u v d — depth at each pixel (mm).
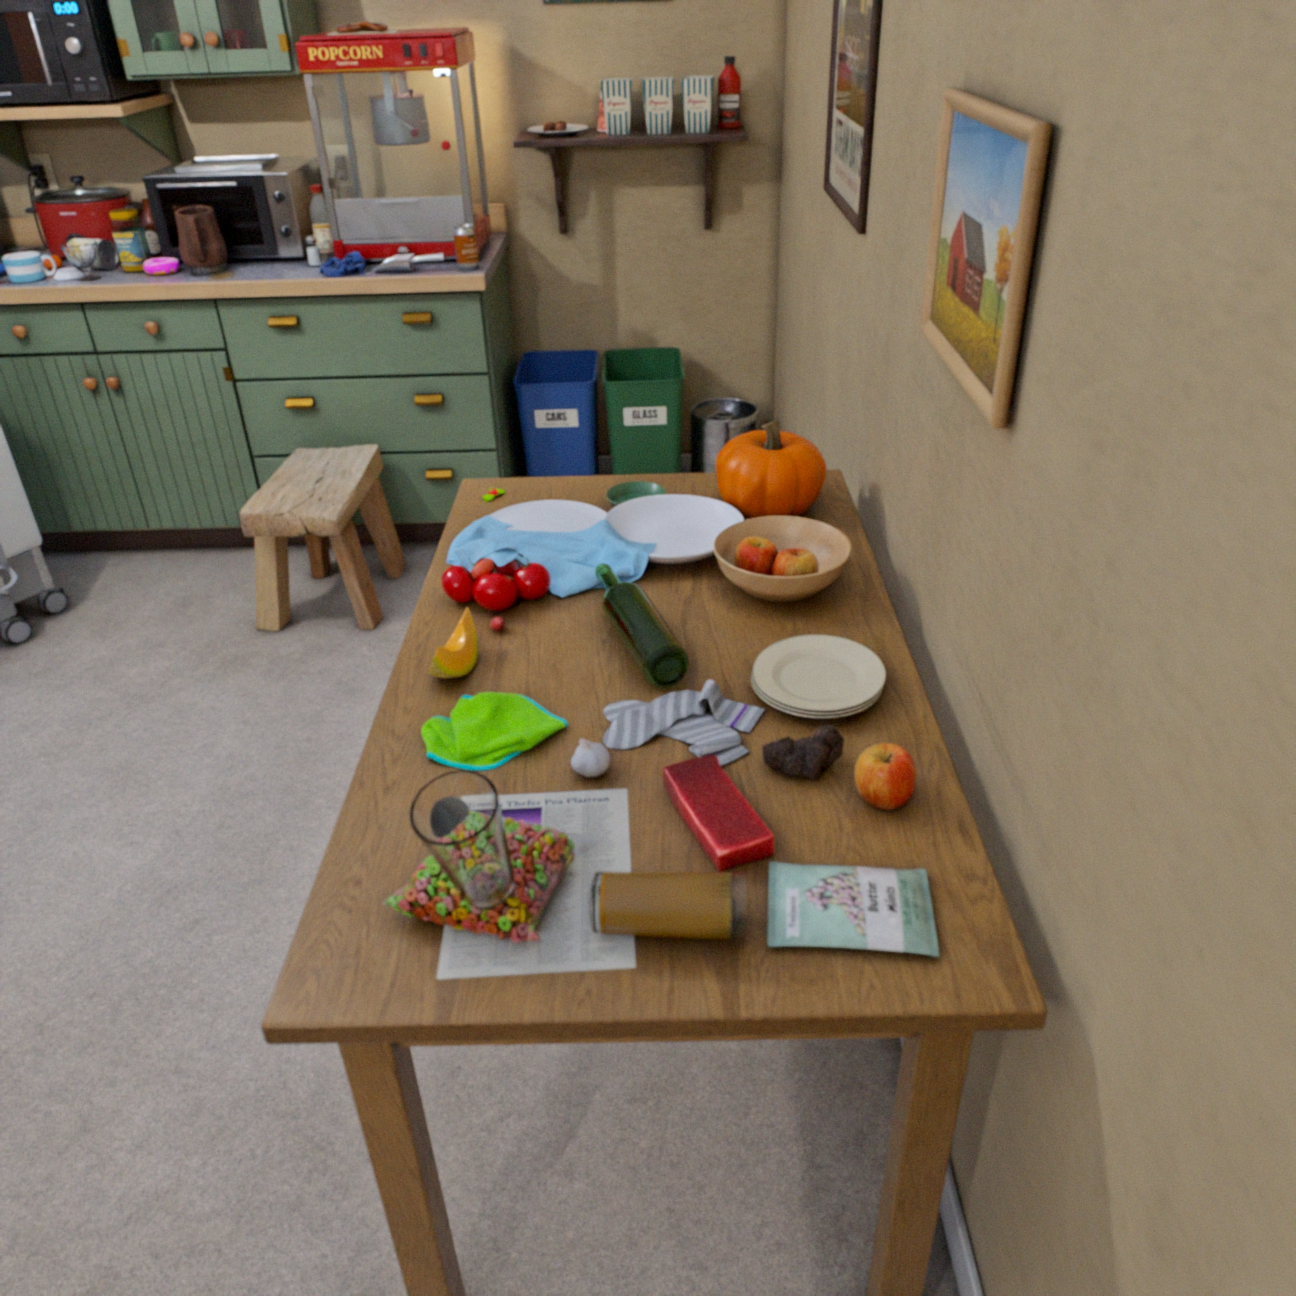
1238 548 785
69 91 3119
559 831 1333
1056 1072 1187
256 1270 1632
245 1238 1674
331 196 3195
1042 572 1194
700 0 3331
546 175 3594
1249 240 761
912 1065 1223
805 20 2934
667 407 3565
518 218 3665
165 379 3343
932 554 1682
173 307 3228
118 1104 1881
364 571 3197
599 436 4076
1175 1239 911
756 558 1793
